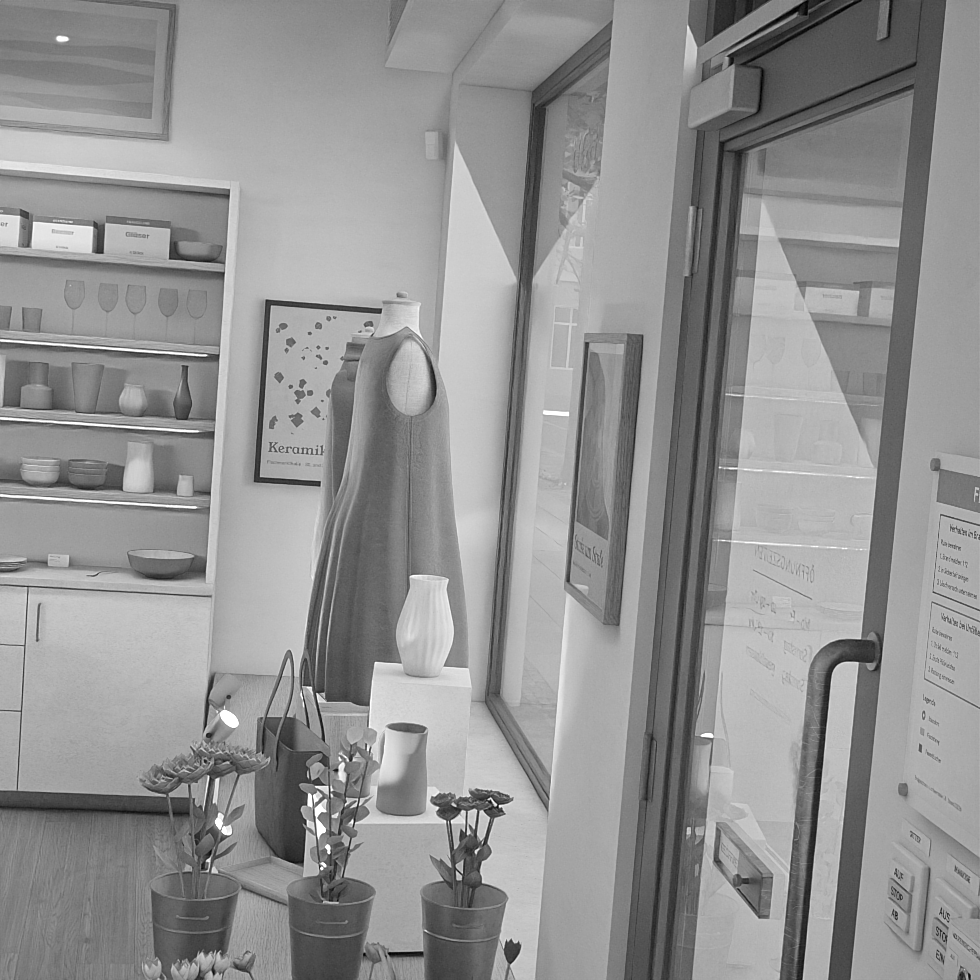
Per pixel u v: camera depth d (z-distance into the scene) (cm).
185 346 620.9
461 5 519.1
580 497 325.5
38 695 616.6
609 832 291.4
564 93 584.3
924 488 163.3
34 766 618.9
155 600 618.8
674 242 276.0
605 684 302.4
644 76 303.0
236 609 661.7
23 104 631.4
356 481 468.2
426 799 379.8
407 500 459.4
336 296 655.1
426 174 655.0
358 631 458.6
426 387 464.3
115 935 503.5
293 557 662.6
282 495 659.7
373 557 458.5
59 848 581.1
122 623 618.0
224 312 620.5
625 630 289.2
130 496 623.5
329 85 647.2
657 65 293.0
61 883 545.6
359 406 471.9
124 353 645.7
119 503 650.8
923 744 155.1
